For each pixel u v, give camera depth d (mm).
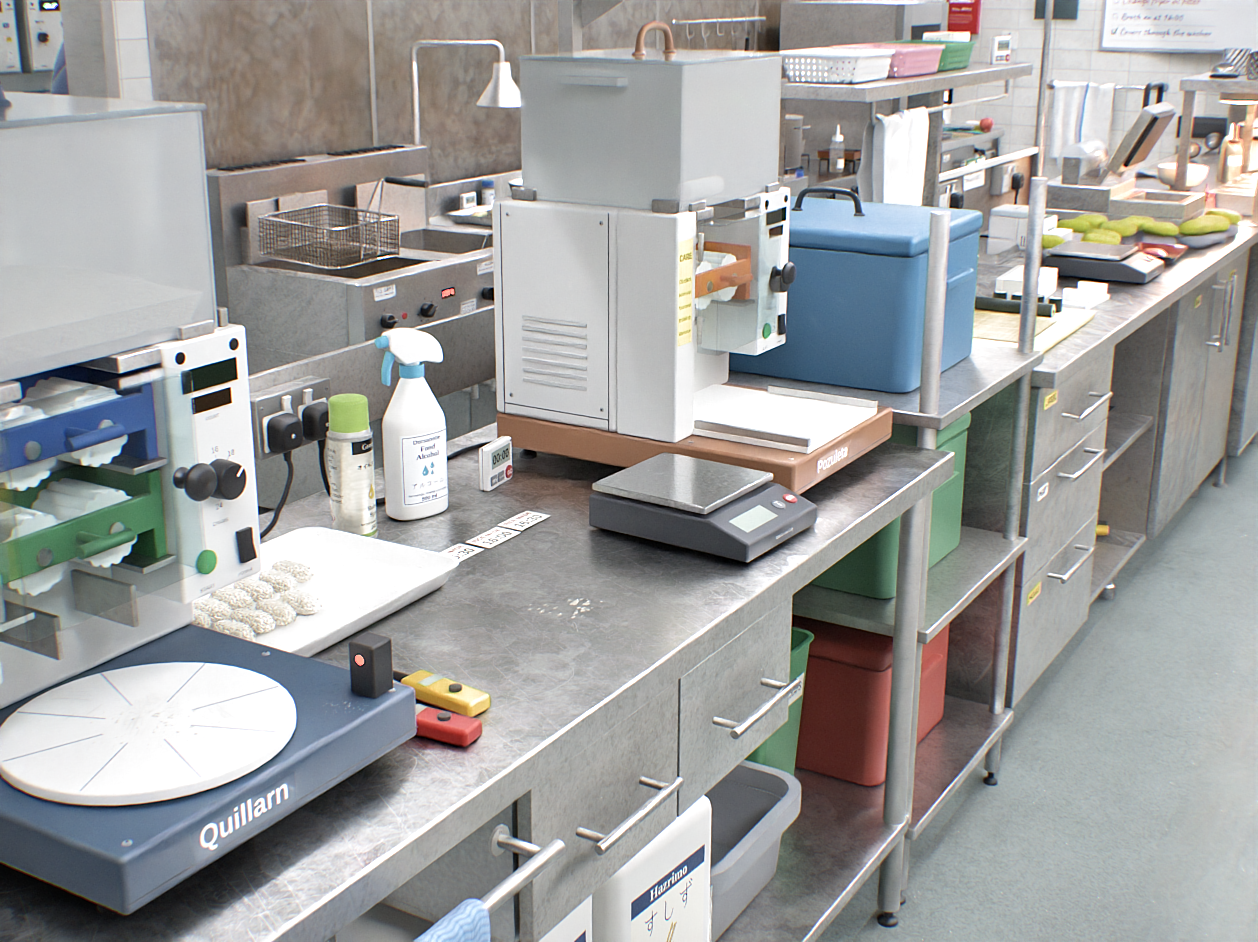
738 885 2346
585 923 1891
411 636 1778
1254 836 2993
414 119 4982
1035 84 8336
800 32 7120
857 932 2688
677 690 1780
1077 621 3578
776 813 2384
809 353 2675
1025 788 3167
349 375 2274
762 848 2337
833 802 2714
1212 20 7800
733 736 1843
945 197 4171
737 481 2115
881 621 2636
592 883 1678
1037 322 3317
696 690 1822
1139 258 3912
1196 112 7953
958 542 2977
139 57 4178
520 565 1992
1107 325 3373
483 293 4497
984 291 3732
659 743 1762
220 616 1792
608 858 1701
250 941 1217
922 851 2938
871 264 2576
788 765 2689
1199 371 4351
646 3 6316
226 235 4269
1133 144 4462
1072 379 3203
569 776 1599
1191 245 4329
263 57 4564
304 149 4770
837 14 7007
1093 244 3993
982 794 3143
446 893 1635
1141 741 3363
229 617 1799
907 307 2573
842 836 2607
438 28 5223
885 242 2554
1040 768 3247
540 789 1553
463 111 5409
